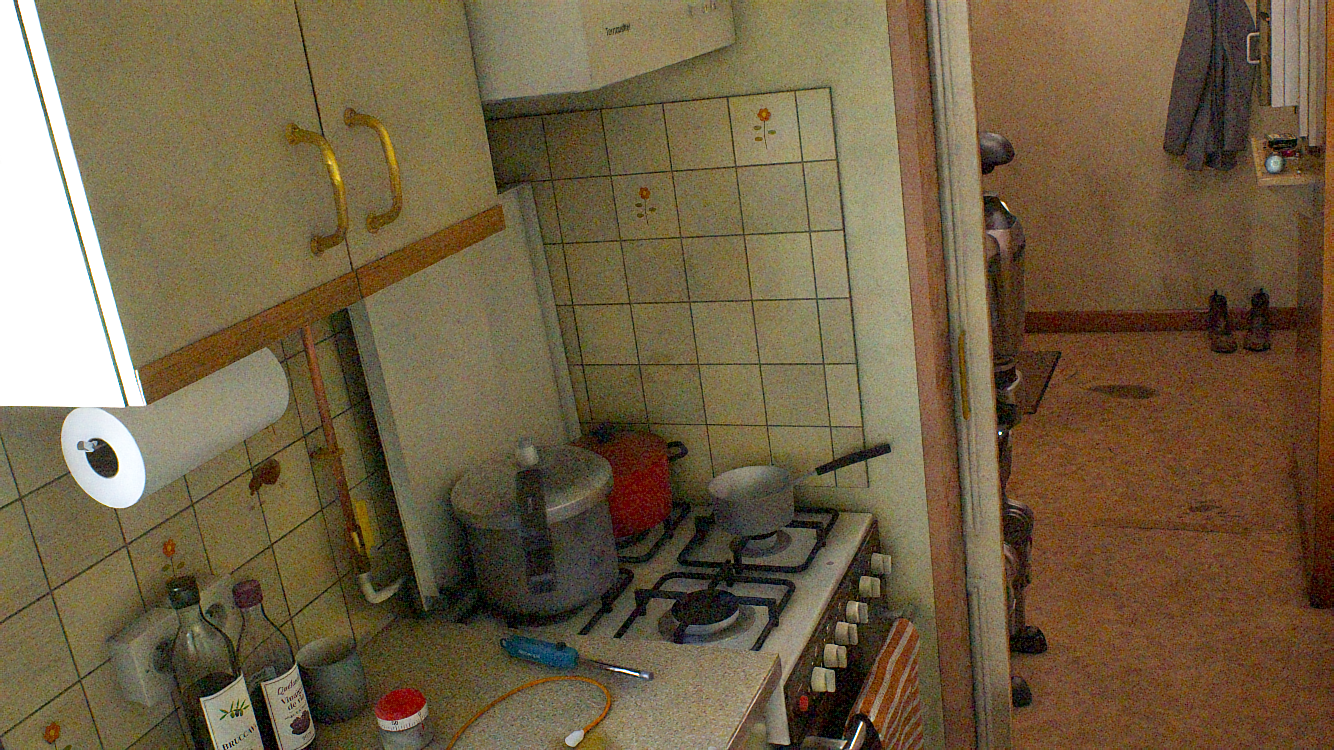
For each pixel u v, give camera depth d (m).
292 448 1.656
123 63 1.005
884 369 1.977
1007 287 2.660
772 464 2.105
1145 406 4.547
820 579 1.868
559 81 1.460
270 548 1.616
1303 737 2.671
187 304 1.071
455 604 1.906
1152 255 5.218
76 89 0.963
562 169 2.065
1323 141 2.794
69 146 0.961
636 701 1.549
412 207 1.373
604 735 1.489
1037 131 5.227
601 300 2.121
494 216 1.522
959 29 1.888
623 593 1.913
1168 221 5.147
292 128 1.188
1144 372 4.873
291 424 1.654
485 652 1.715
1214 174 5.018
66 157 0.967
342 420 1.751
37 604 1.290
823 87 1.858
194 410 1.283
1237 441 4.150
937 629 2.097
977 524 2.146
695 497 2.192
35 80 0.951
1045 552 3.620
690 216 2.006
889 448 1.977
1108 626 3.202
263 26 1.156
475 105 1.490
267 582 1.610
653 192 2.016
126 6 1.007
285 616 1.641
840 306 1.960
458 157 1.457
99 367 1.029
